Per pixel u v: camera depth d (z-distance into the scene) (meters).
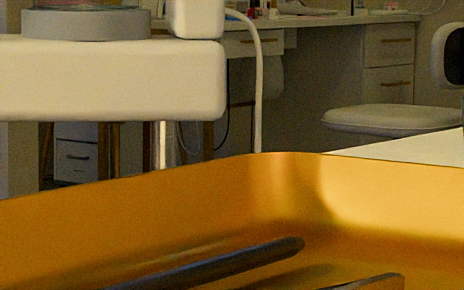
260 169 0.335
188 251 0.303
